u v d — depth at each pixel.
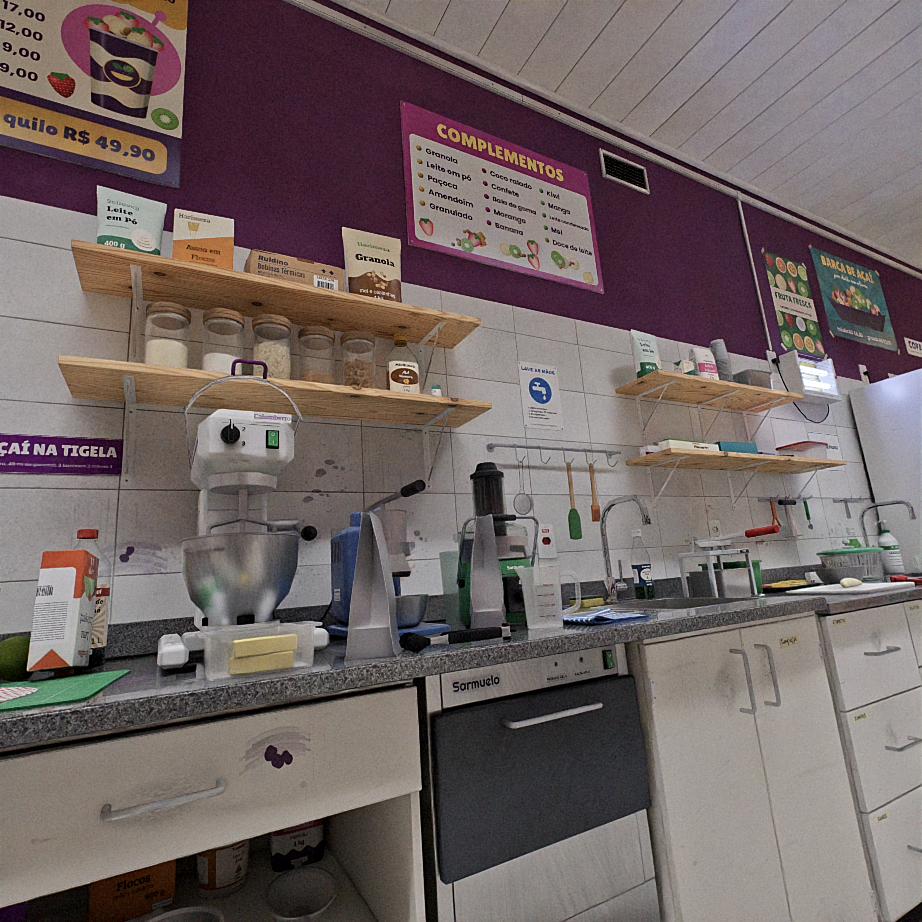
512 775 0.931
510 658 0.936
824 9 2.122
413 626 1.080
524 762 0.947
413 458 1.671
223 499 1.182
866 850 1.355
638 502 1.691
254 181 1.630
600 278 2.291
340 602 1.248
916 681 1.609
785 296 3.031
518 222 2.129
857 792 1.380
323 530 1.487
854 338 3.328
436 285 1.871
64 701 0.672
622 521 2.035
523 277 2.082
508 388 1.916
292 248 1.640
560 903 0.943
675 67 2.323
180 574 1.298
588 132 2.481
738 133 2.709
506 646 0.937
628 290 2.372
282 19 1.814
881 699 1.513
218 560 0.950
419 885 0.829
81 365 1.107
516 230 2.114
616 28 2.136
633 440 2.165
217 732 0.734
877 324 3.534
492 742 0.927
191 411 1.393
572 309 2.173
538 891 0.929
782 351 2.882
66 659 0.894
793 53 2.299
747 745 1.213
